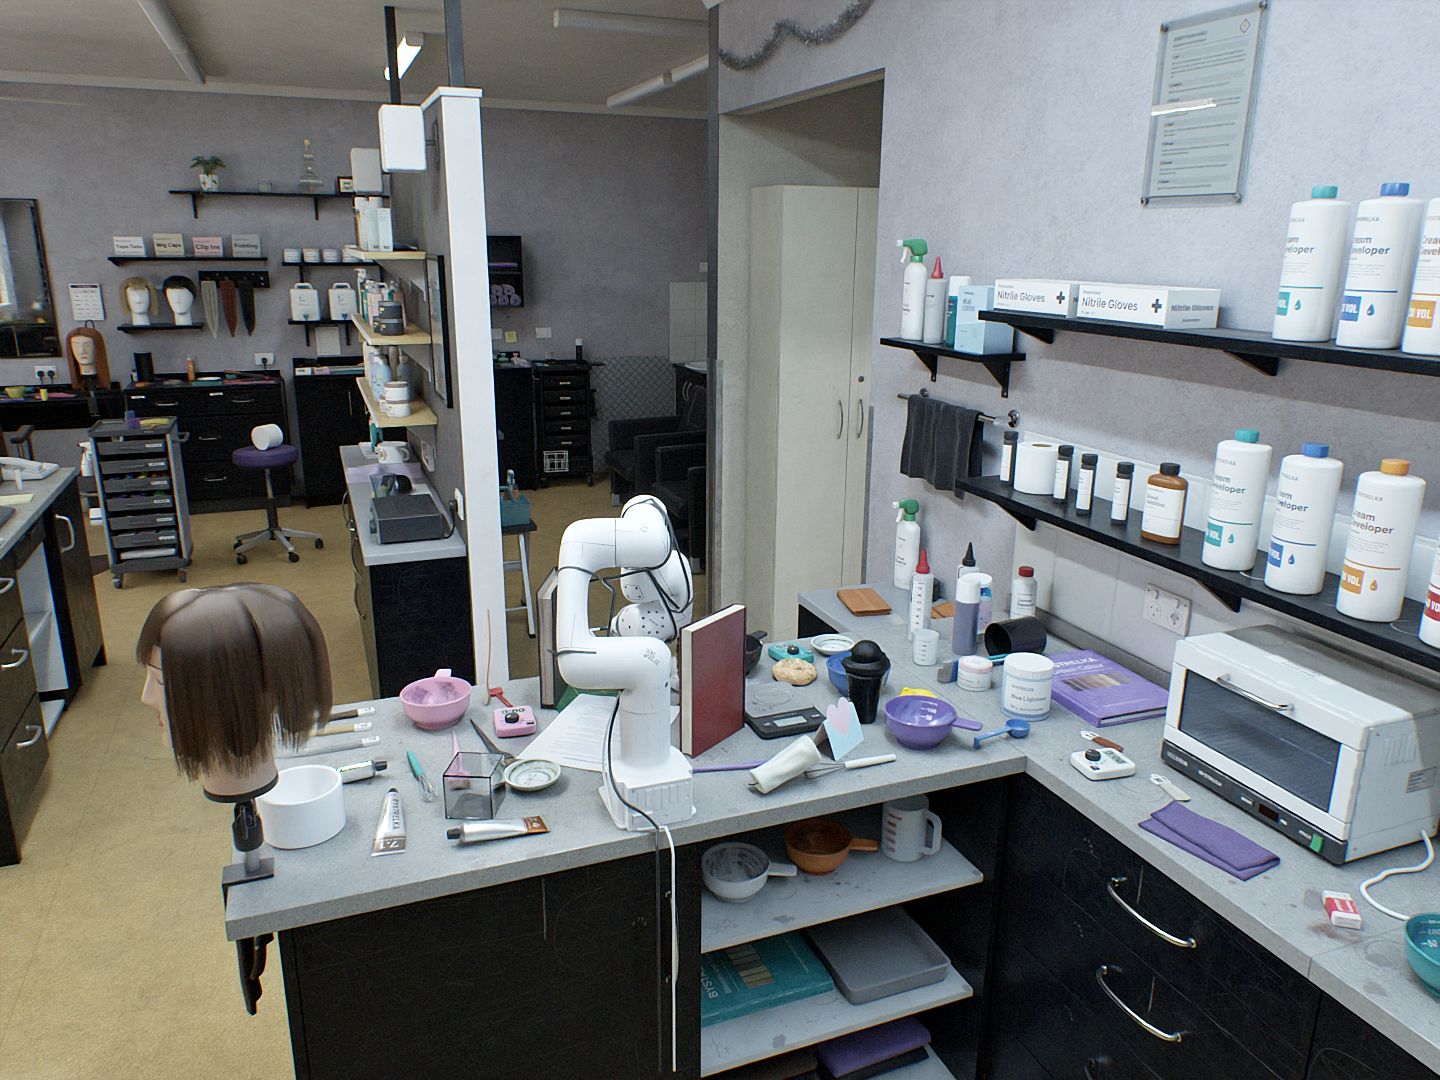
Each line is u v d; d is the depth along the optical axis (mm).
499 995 1590
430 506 3338
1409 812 1548
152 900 2876
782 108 4122
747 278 4250
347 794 1699
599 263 7721
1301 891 1469
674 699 2061
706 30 4556
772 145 4145
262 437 5798
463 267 2947
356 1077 1535
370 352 4260
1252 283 1847
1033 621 2258
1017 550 2538
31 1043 2365
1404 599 1620
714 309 4260
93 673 4353
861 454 4295
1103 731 1943
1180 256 1991
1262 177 1808
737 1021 1957
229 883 1455
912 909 2244
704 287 8064
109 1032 2399
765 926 1821
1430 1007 1247
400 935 1502
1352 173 1654
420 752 1839
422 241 3558
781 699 2015
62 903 2859
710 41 4038
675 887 1661
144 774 3545
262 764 1421
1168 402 2053
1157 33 1993
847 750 1853
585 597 1638
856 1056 2120
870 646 1927
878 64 2927
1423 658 1415
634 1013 1695
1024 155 2385
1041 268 2366
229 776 1396
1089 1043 1765
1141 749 1876
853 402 4218
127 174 6484
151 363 6644
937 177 2712
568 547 1643
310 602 5219
